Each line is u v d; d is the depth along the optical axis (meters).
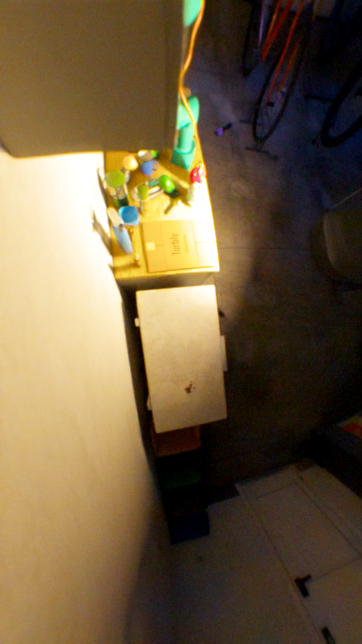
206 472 1.880
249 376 1.904
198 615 0.947
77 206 0.403
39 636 0.147
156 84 0.138
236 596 0.995
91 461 0.320
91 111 0.152
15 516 0.136
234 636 0.884
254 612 0.937
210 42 1.649
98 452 0.361
